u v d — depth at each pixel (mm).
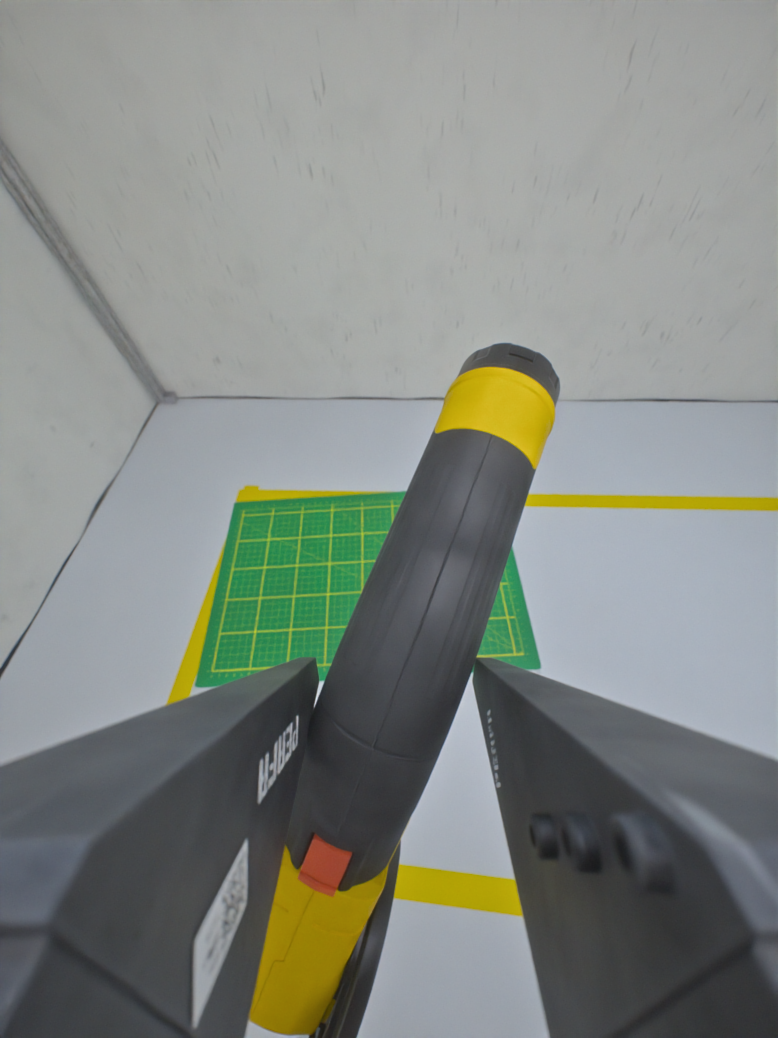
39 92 451
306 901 103
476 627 104
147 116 459
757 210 494
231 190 511
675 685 474
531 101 425
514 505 116
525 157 464
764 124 429
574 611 529
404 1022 341
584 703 69
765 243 523
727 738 441
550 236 532
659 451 672
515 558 576
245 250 571
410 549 107
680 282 567
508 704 84
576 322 626
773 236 516
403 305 623
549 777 61
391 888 127
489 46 397
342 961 110
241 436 745
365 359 715
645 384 715
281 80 429
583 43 391
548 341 659
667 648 497
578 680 482
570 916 54
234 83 431
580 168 471
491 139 454
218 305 648
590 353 667
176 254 587
